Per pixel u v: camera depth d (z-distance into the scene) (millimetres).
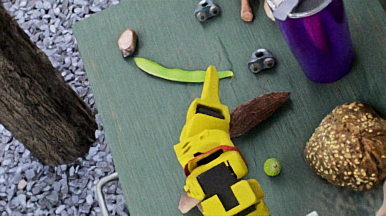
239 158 968
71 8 2325
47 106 1951
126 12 1447
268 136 1273
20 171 2142
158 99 1354
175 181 1283
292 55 1323
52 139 2026
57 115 1983
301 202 1214
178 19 1412
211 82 1205
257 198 995
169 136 1319
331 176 1197
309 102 1280
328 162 1193
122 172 1314
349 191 1201
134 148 1327
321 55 1218
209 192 964
